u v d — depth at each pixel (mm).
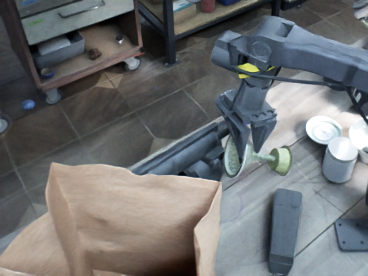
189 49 2613
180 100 2273
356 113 1233
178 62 2504
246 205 986
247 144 857
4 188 1815
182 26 2428
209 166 963
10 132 2047
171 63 2478
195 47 2631
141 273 842
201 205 669
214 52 800
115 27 2475
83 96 2257
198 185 637
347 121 1207
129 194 668
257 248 909
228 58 794
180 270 813
